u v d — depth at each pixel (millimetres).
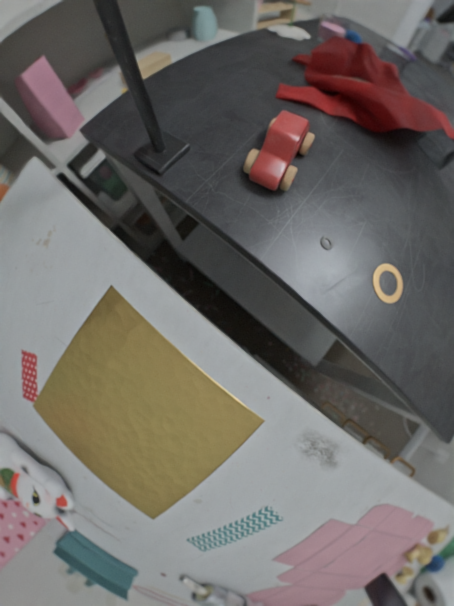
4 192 340
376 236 262
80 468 230
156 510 222
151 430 239
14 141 429
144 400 244
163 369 248
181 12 436
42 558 134
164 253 1195
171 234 823
